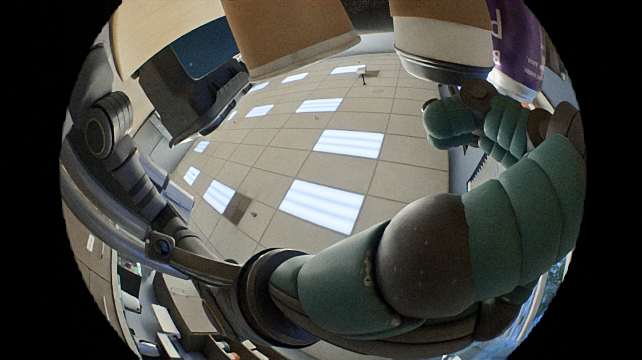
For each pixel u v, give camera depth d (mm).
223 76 1000
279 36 52
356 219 1979
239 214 2665
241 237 2349
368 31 130
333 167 2608
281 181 2797
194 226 2892
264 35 51
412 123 2620
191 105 812
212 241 2477
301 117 3873
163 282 697
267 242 2165
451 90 1863
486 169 826
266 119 4513
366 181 2263
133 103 1314
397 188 2038
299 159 2977
